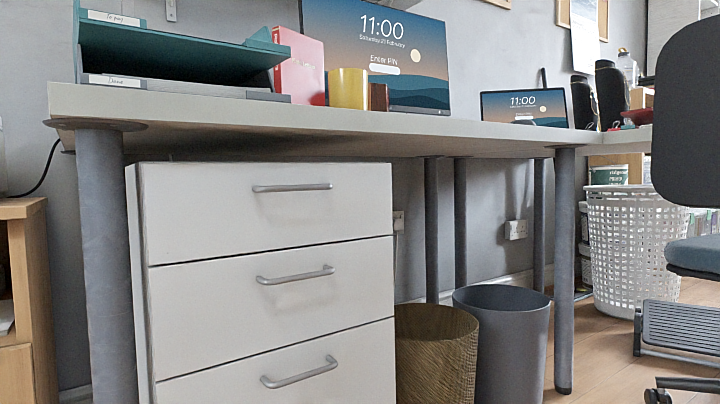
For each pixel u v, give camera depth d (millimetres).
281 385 580
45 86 943
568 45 2237
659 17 2713
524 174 2046
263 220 591
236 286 572
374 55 1201
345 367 685
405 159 1587
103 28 460
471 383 879
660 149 889
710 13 2789
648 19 2765
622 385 1181
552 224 2214
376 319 720
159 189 511
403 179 1585
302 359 637
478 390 1047
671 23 2661
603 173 2075
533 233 2113
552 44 2146
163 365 522
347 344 686
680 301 1916
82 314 1001
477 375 1043
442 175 1708
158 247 513
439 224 1710
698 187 829
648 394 1057
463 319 999
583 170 2384
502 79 1915
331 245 660
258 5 1226
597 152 1583
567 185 1096
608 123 1403
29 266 605
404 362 835
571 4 2214
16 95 914
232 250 567
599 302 1788
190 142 759
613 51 2541
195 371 551
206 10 1140
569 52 2245
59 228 968
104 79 456
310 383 647
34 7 926
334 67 1126
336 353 674
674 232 1597
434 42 1335
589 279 2126
